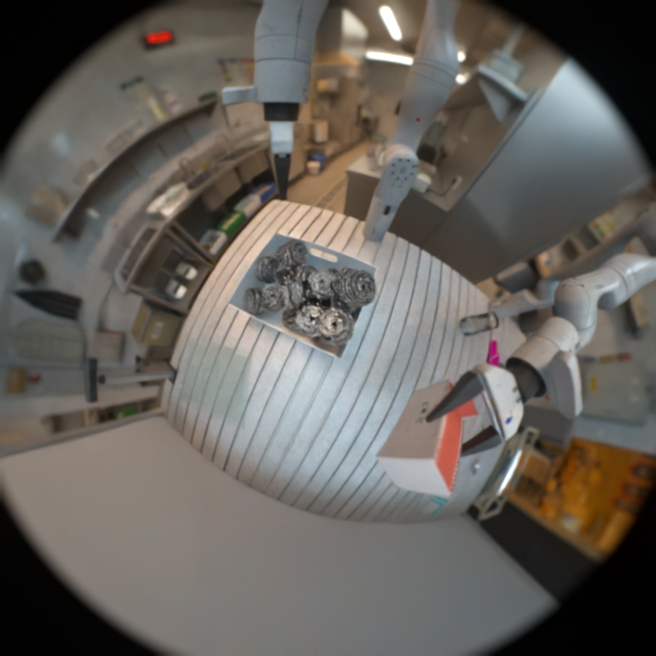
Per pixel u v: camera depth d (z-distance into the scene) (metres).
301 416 0.368
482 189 0.313
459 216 0.537
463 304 0.436
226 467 0.320
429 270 0.473
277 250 0.384
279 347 0.405
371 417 0.367
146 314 0.941
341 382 0.399
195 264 1.211
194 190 0.633
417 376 0.388
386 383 0.386
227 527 0.132
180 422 0.344
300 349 0.404
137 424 0.216
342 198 1.639
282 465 0.333
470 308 0.433
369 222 0.406
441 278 0.456
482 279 0.789
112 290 0.541
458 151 0.388
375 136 0.500
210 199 0.808
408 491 0.304
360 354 0.402
